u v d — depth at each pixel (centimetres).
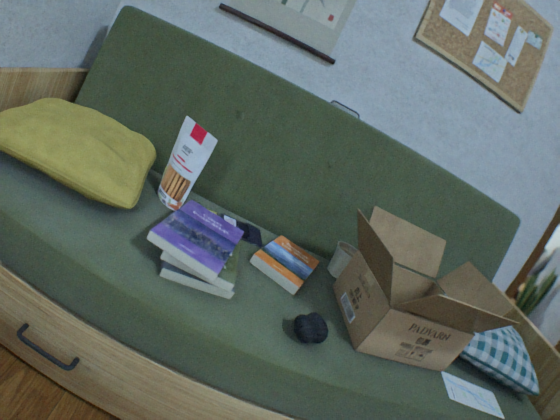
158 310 51.8
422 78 113.3
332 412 49.6
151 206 81.9
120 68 109.6
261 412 52.4
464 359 63.2
